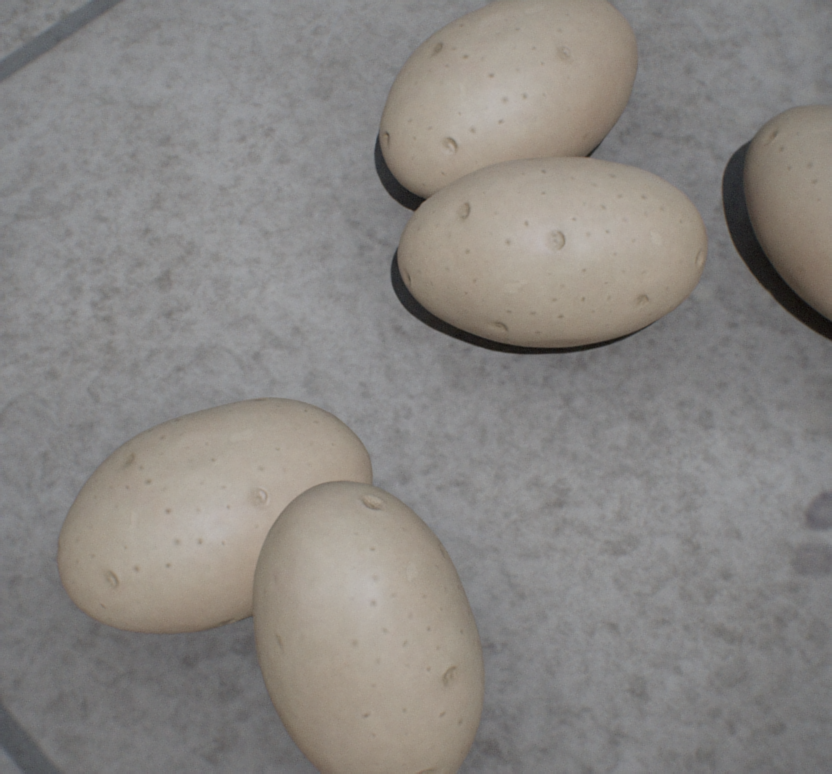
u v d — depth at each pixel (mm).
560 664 521
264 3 642
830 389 562
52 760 510
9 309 583
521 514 544
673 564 535
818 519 541
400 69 579
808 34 630
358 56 629
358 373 568
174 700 518
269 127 615
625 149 608
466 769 506
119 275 588
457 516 544
